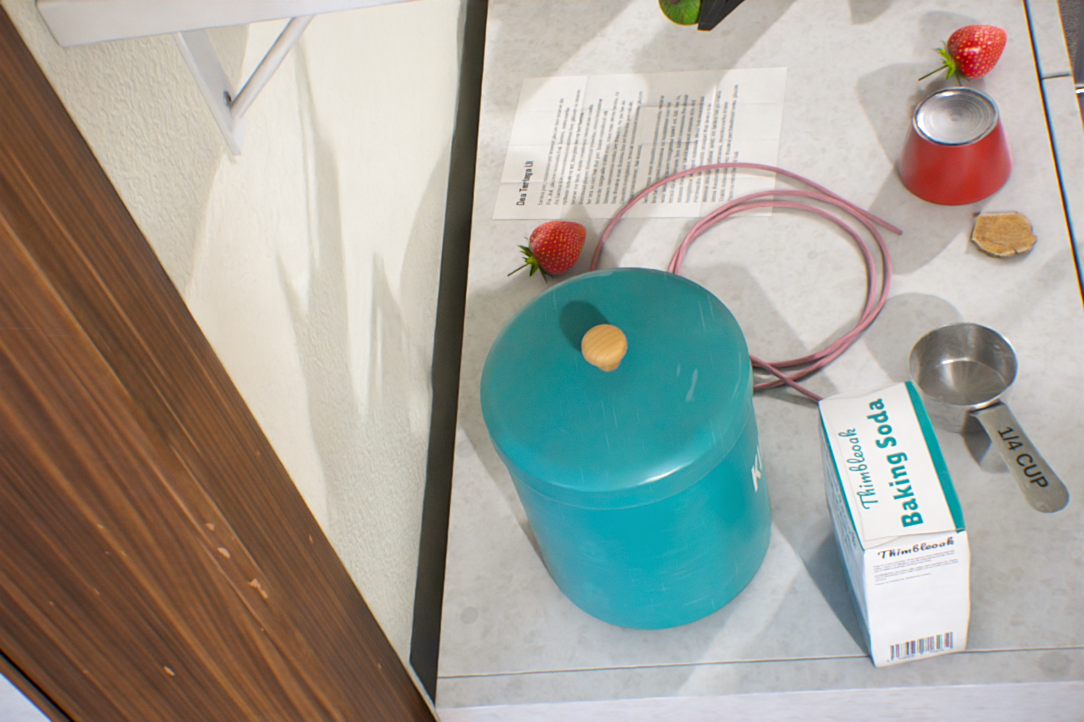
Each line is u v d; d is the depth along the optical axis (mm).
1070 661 790
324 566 721
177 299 587
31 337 528
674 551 783
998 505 846
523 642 857
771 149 1024
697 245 991
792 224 985
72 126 519
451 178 1114
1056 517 836
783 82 1056
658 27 1111
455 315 1088
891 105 1024
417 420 965
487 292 1005
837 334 930
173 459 585
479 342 983
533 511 794
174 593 667
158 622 688
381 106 951
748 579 844
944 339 888
